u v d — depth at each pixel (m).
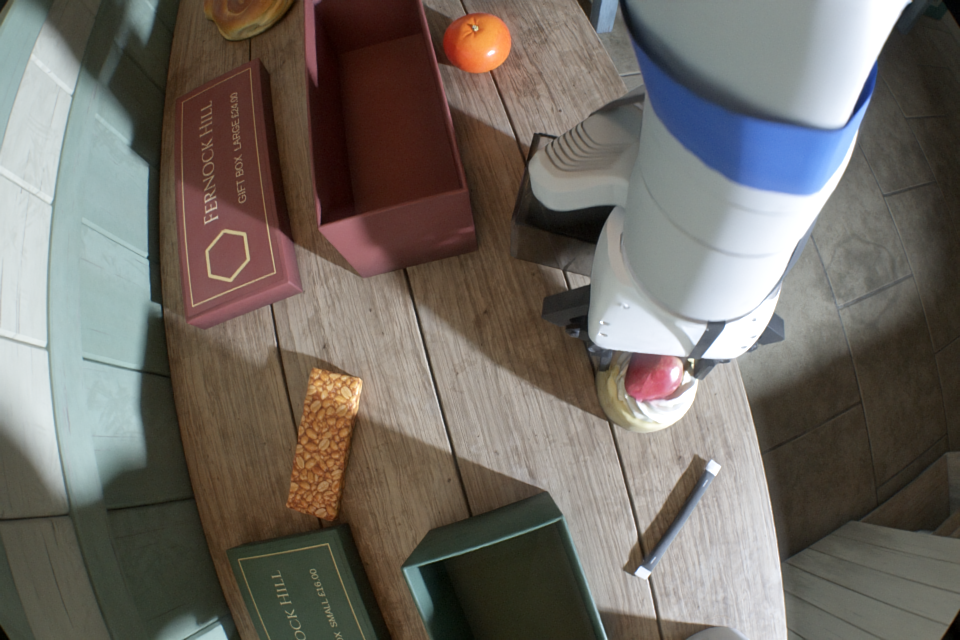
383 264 0.410
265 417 0.413
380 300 0.427
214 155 0.433
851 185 1.305
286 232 0.429
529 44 0.473
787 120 0.083
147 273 0.427
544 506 0.322
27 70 0.238
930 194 1.280
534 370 0.408
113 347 0.348
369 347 0.419
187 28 0.523
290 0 0.493
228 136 0.436
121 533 0.285
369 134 0.456
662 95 0.108
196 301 0.404
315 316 0.428
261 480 0.402
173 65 0.509
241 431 0.411
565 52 0.468
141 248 0.424
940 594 0.453
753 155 0.100
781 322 0.278
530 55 0.469
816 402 1.185
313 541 0.358
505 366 0.410
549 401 0.402
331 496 0.382
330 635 0.341
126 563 0.276
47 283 0.272
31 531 0.191
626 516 0.380
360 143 0.454
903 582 0.582
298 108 0.473
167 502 0.385
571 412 0.400
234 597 0.380
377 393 0.412
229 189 0.423
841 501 1.117
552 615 0.362
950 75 1.401
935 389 1.145
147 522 0.323
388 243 0.371
